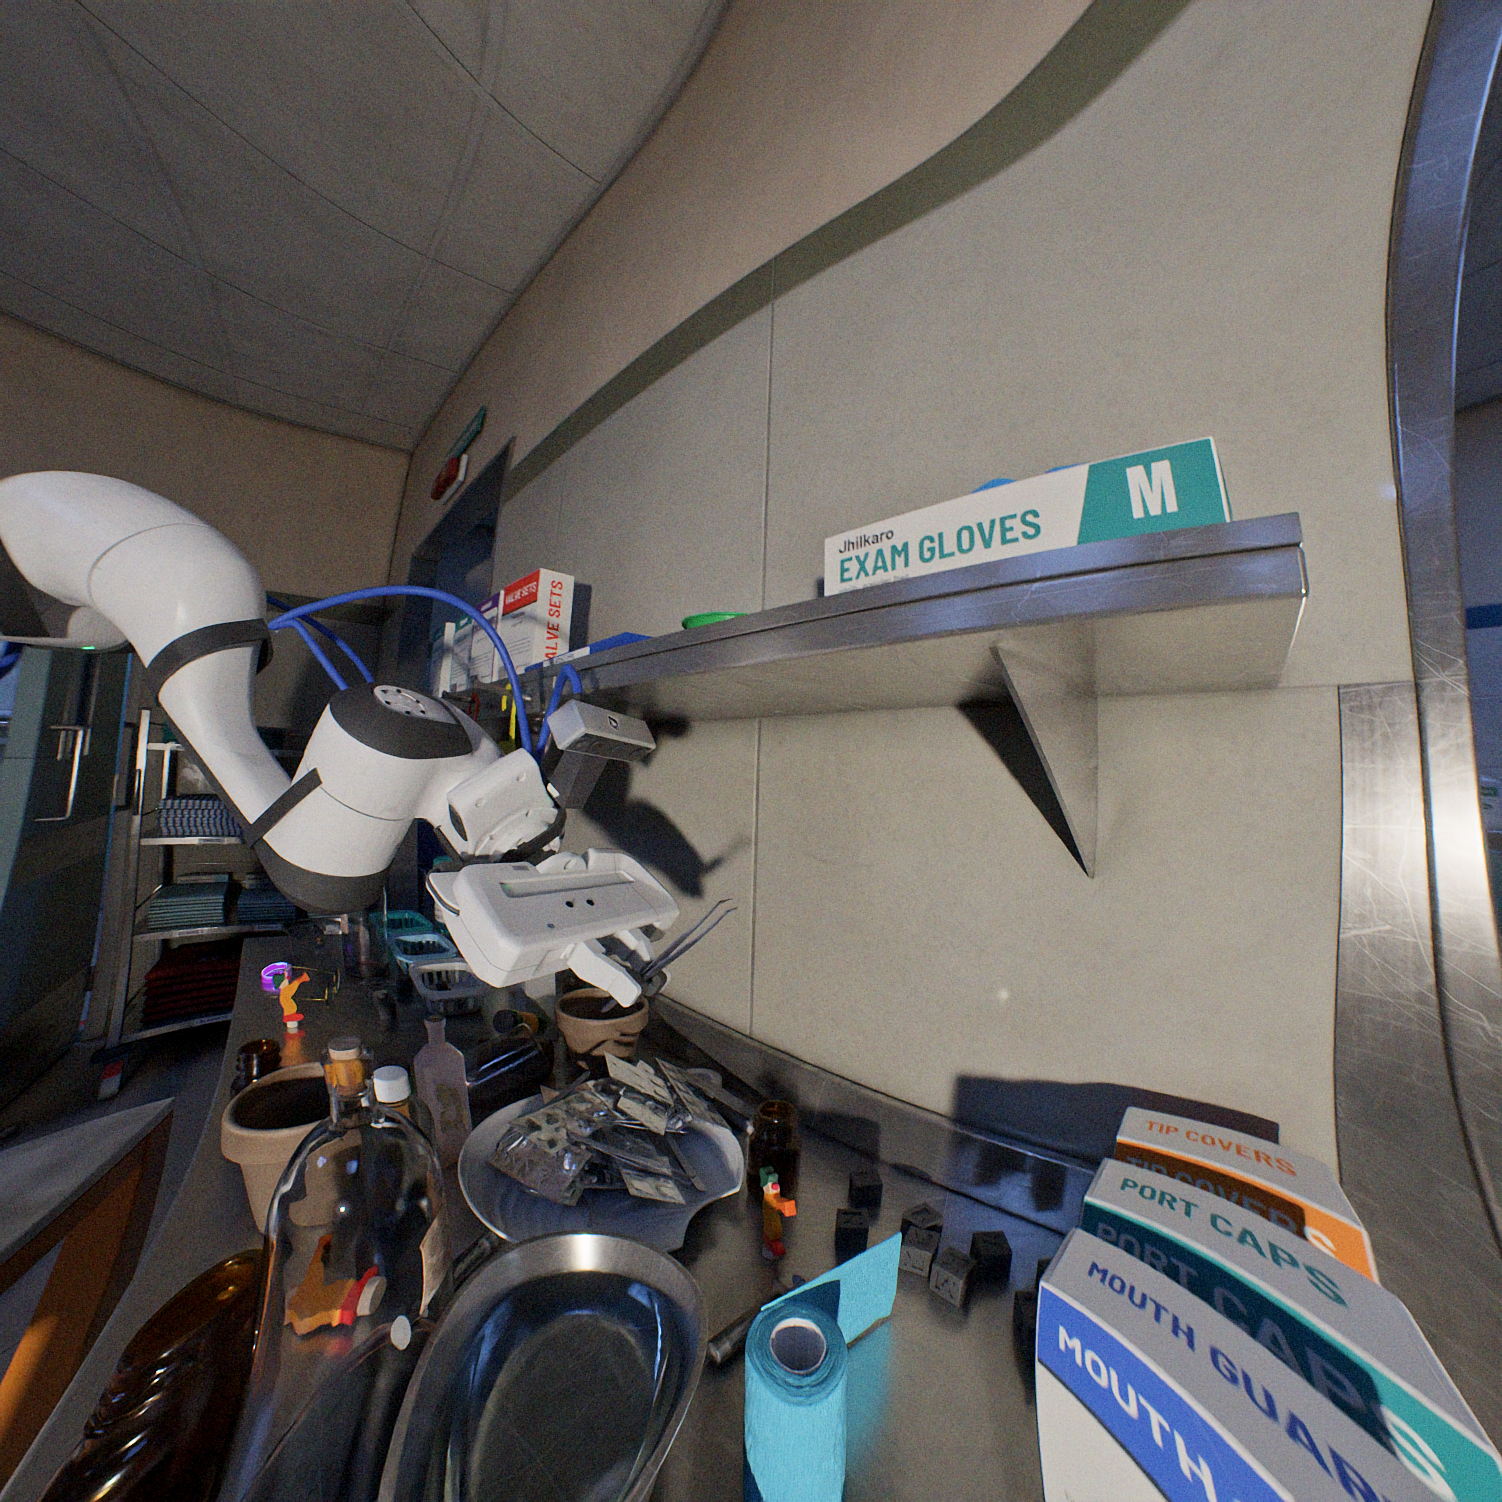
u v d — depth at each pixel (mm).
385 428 2457
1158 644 243
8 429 1682
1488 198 1267
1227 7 357
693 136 972
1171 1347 173
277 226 1331
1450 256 272
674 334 894
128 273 1502
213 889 1796
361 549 2580
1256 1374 170
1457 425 1895
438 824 406
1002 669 282
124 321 1662
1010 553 279
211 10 1010
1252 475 334
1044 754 320
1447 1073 251
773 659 334
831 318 640
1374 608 282
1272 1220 242
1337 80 314
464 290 1635
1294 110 324
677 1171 432
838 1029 568
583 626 1005
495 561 1393
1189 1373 167
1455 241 272
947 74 532
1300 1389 169
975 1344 283
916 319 552
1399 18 304
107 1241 509
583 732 366
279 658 2294
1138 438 396
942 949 497
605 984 355
